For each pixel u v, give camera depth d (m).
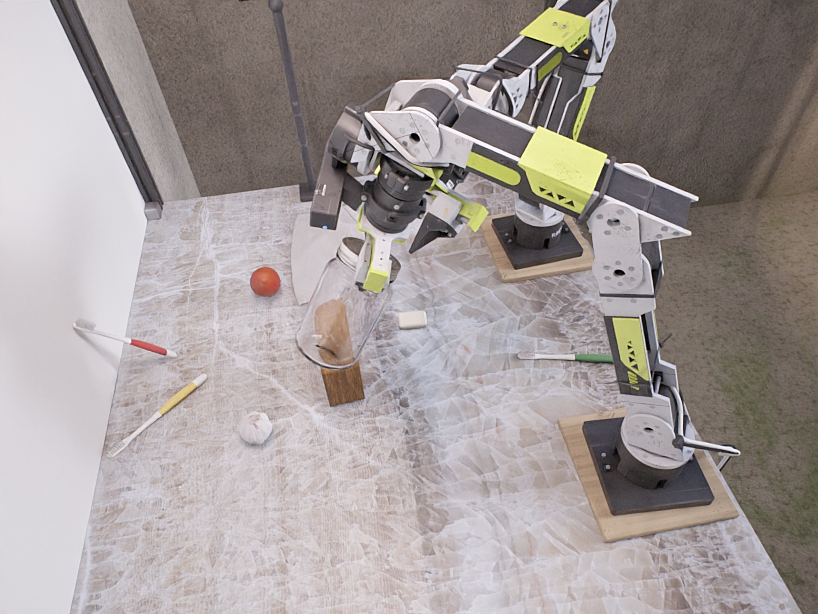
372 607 0.765
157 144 1.708
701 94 2.138
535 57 0.832
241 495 0.873
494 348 1.038
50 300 0.844
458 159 0.590
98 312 0.992
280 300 1.134
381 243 0.696
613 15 1.874
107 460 0.919
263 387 1.000
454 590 0.775
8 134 0.805
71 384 0.866
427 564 0.798
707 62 2.048
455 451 0.908
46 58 0.953
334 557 0.808
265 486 0.881
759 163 2.421
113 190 1.142
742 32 1.988
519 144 0.582
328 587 0.783
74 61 1.059
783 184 2.529
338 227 1.223
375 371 1.014
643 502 0.817
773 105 2.223
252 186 2.120
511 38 1.875
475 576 0.785
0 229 0.751
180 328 1.095
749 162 2.409
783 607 0.750
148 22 1.678
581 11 0.878
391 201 0.668
